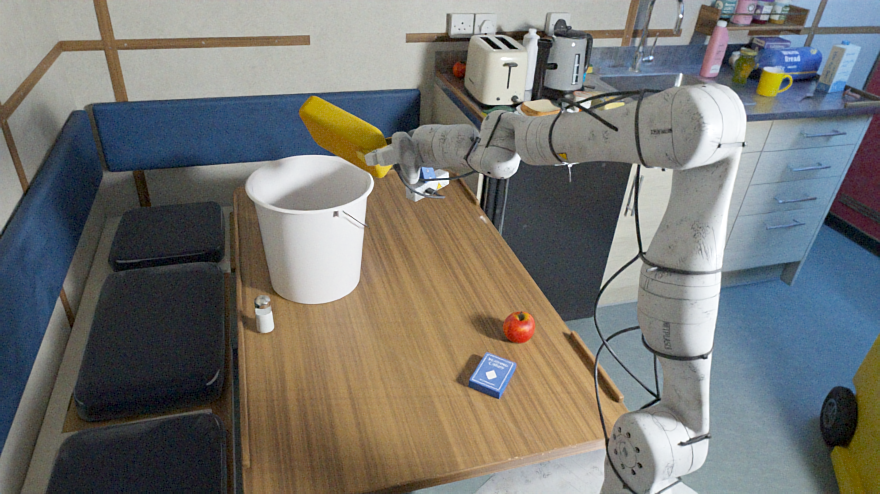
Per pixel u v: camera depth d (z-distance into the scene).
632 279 2.471
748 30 2.654
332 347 1.246
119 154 2.128
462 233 1.659
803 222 2.527
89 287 1.913
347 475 0.988
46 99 1.756
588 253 2.265
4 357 1.190
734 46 2.663
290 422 1.075
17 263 1.303
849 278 2.887
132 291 1.796
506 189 1.947
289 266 1.302
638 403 2.135
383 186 1.876
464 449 1.044
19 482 1.305
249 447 1.025
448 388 1.164
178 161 2.201
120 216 2.291
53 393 1.535
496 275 1.495
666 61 2.606
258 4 2.045
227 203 2.403
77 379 1.496
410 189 1.017
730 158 0.666
